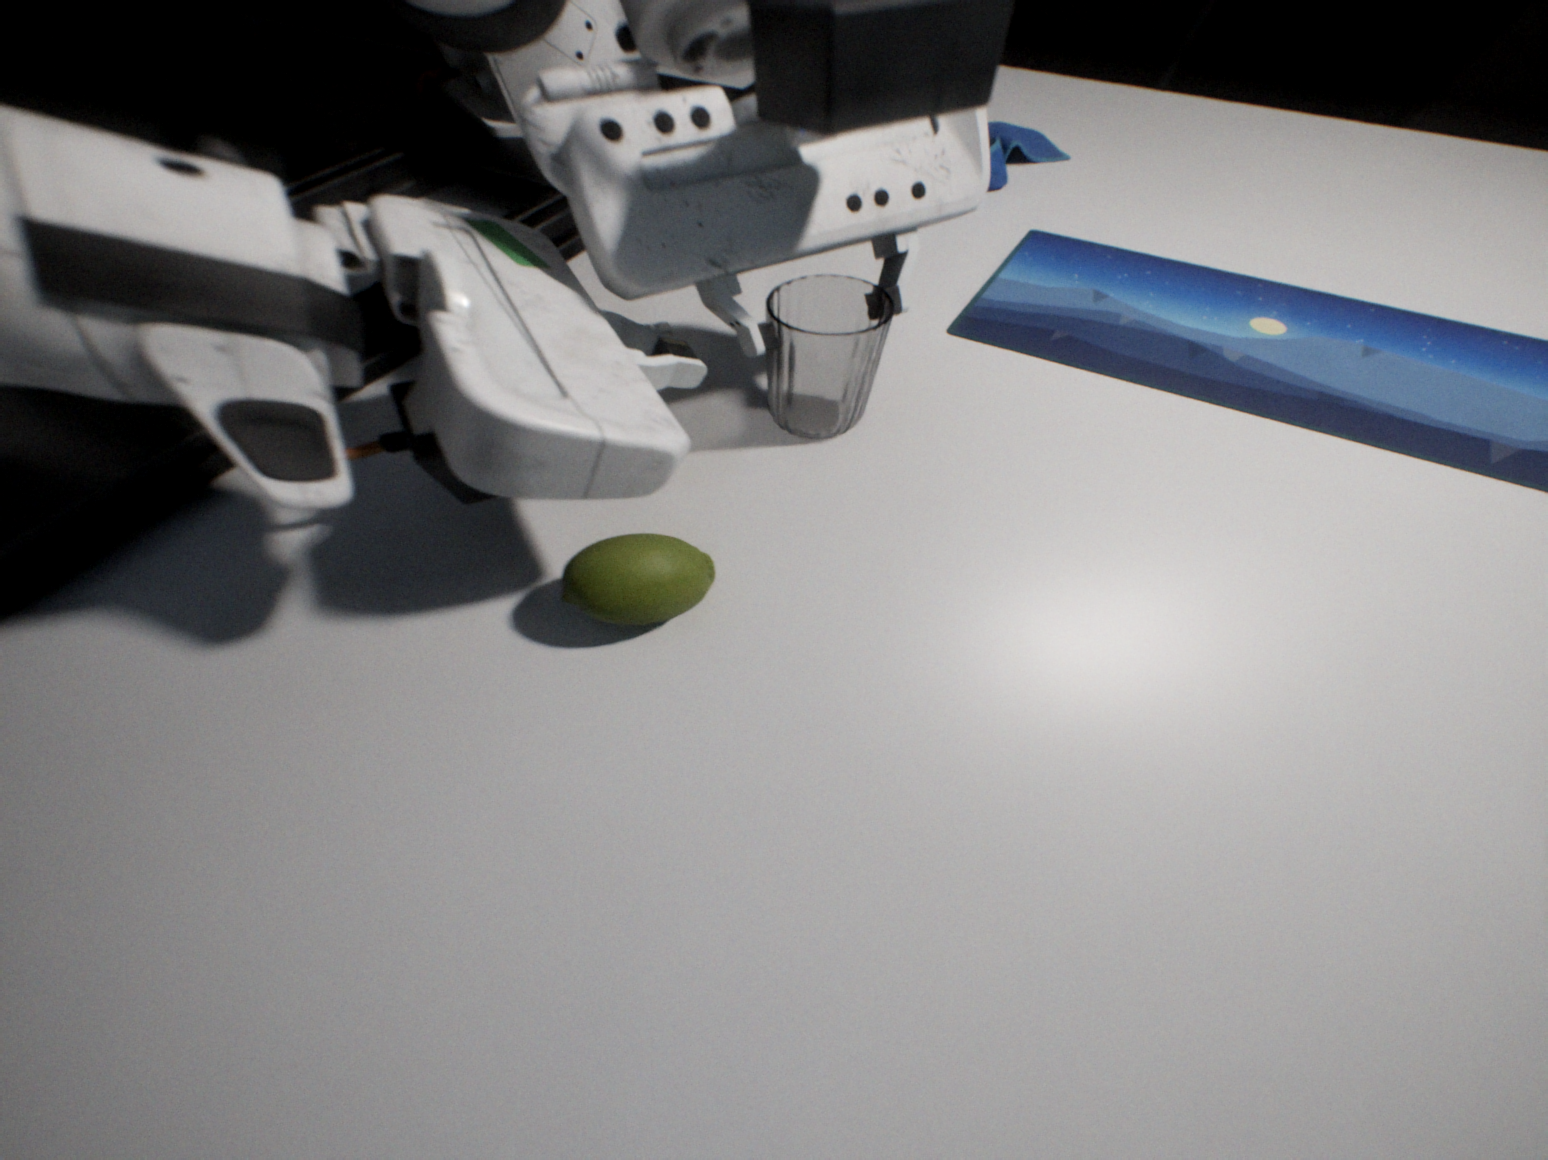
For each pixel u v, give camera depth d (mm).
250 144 2024
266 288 139
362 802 231
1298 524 314
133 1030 191
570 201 218
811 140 209
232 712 251
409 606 281
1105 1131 180
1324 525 313
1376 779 240
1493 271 455
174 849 221
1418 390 374
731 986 199
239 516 310
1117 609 283
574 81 190
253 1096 183
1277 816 231
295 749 242
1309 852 224
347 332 159
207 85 1858
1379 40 2773
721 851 223
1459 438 350
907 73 157
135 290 126
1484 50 1602
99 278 122
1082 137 587
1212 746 247
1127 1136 179
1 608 275
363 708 252
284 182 441
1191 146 577
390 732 247
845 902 214
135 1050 189
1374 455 343
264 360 147
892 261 277
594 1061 188
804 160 223
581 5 406
